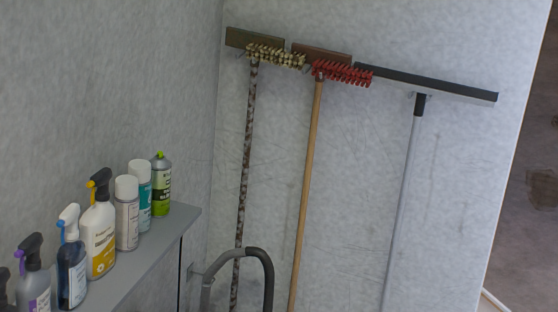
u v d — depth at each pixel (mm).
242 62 3274
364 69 3054
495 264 5190
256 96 3314
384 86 3140
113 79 2572
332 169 3341
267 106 3316
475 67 3012
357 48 3113
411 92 3019
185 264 3484
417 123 3067
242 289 3704
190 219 2752
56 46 2256
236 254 3392
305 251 3529
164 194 2710
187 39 2983
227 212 3569
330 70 3058
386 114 3181
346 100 3207
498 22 2928
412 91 3025
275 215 3504
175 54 2923
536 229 5543
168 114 2986
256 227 3555
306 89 3238
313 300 3615
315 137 3265
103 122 2578
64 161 2428
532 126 6727
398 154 3231
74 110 2412
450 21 2974
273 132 3354
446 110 3106
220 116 3397
